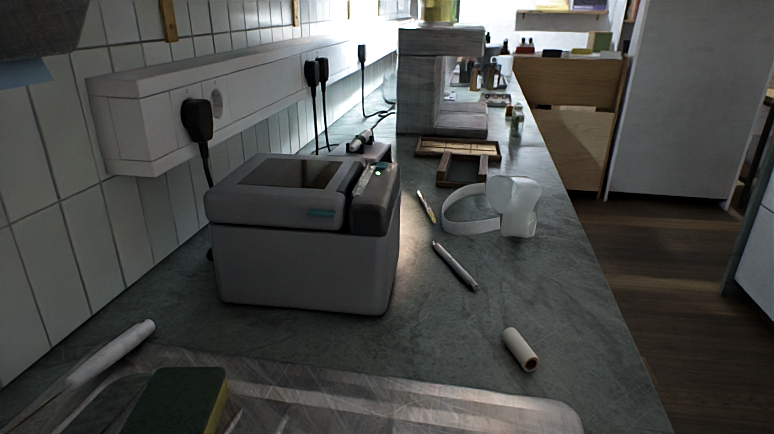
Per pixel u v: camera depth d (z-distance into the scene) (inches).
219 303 23.65
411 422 17.29
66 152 20.11
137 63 23.87
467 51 49.47
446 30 49.05
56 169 19.69
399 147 49.45
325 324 22.22
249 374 19.06
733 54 114.70
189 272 26.30
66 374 18.84
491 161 45.46
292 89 37.70
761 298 80.65
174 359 19.80
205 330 21.71
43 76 15.72
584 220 122.34
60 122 19.69
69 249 20.75
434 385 18.54
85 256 21.65
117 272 23.77
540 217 33.66
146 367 19.35
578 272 26.81
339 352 20.46
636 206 131.28
